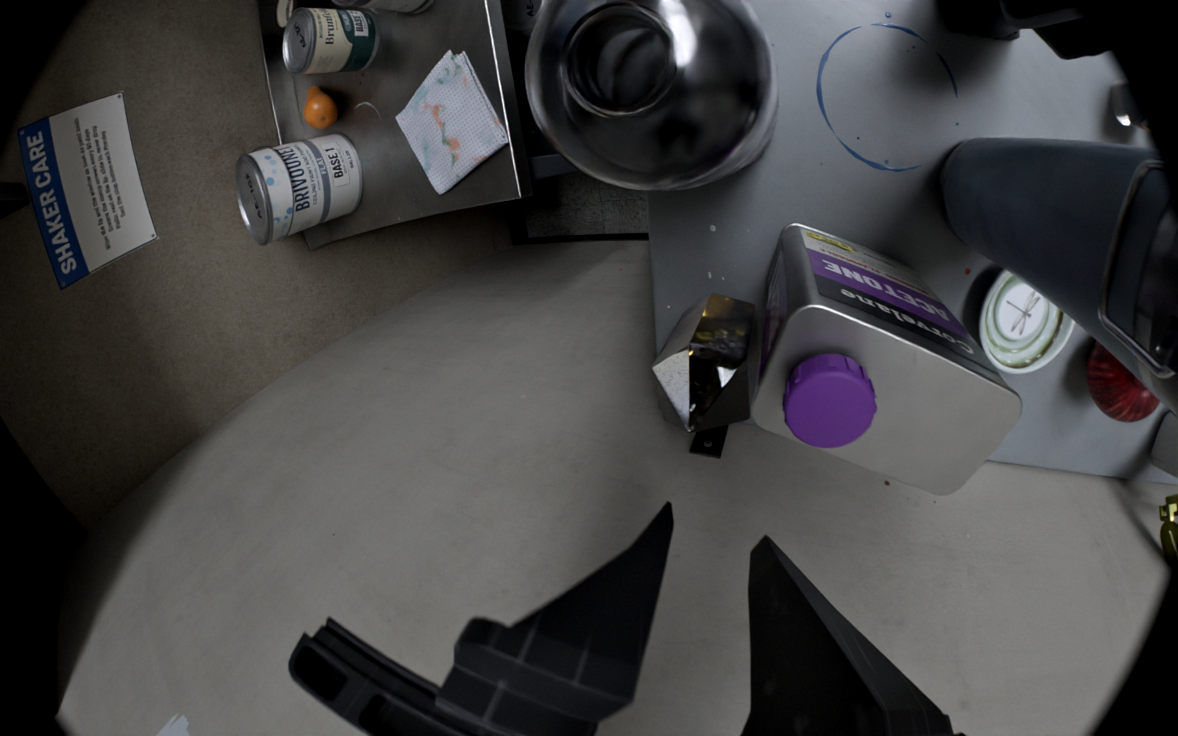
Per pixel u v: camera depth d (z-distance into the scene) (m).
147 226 0.364
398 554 0.284
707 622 0.208
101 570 0.227
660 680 0.181
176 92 0.326
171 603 0.215
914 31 0.122
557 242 1.244
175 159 0.375
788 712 0.064
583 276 0.860
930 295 0.163
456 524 0.309
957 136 0.145
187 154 0.393
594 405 0.432
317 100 0.455
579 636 0.053
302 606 0.236
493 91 0.395
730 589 0.224
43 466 0.218
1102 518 0.126
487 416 0.443
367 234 0.814
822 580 0.210
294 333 0.690
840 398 0.113
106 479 0.331
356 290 0.818
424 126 0.451
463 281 1.005
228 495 0.362
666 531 0.099
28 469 0.186
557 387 0.475
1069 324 0.133
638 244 1.070
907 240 0.203
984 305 0.173
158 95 0.298
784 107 0.200
